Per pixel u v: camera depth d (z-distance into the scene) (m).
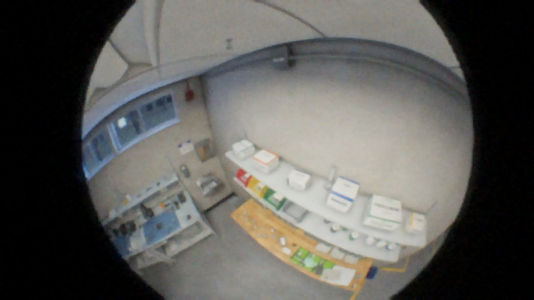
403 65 0.249
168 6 0.058
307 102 0.680
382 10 0.087
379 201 0.462
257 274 1.130
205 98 1.708
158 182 1.216
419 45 0.113
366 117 0.491
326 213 0.566
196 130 1.782
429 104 0.225
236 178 1.235
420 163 0.320
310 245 1.021
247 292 0.764
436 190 0.216
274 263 1.342
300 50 0.565
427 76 0.174
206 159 1.919
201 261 1.148
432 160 0.255
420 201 0.314
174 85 1.283
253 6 0.173
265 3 0.170
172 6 0.066
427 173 0.283
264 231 1.232
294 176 0.756
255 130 1.108
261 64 0.774
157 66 0.368
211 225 1.949
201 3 0.104
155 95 1.087
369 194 0.594
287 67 0.640
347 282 0.460
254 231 1.229
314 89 0.620
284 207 0.886
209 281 0.800
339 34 0.340
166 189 1.421
